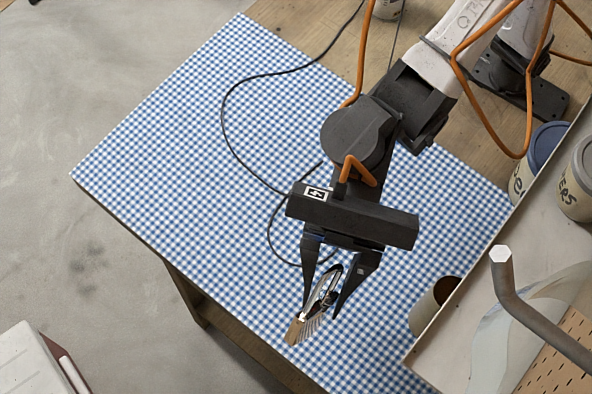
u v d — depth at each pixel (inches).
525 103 40.72
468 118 40.74
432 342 23.98
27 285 73.49
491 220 38.02
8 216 76.85
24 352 57.40
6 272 74.09
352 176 27.73
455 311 24.42
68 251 75.11
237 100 41.23
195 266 37.06
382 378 34.57
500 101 41.24
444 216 38.14
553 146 34.67
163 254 37.34
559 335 5.92
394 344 35.28
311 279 29.06
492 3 25.92
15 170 79.25
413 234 24.76
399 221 24.77
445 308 24.47
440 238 37.62
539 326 5.96
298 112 40.87
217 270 36.96
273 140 40.11
